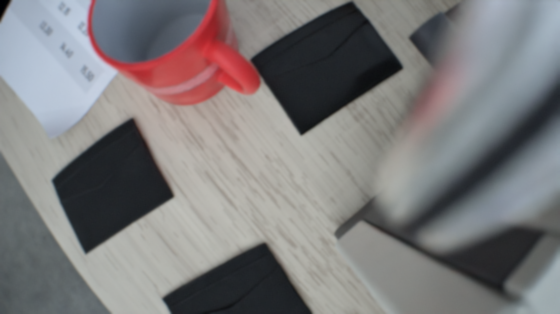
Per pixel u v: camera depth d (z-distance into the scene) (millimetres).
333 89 244
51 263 1039
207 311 232
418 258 109
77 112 217
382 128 255
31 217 1025
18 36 206
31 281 1020
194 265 235
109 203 219
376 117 254
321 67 242
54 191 215
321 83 243
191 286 230
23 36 207
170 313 231
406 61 258
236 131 239
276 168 244
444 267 94
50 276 1037
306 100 241
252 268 237
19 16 205
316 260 248
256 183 242
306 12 246
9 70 205
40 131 213
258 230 242
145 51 219
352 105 252
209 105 236
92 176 218
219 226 238
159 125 231
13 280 1005
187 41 144
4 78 204
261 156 242
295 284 246
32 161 212
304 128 243
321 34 243
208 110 236
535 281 59
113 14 158
